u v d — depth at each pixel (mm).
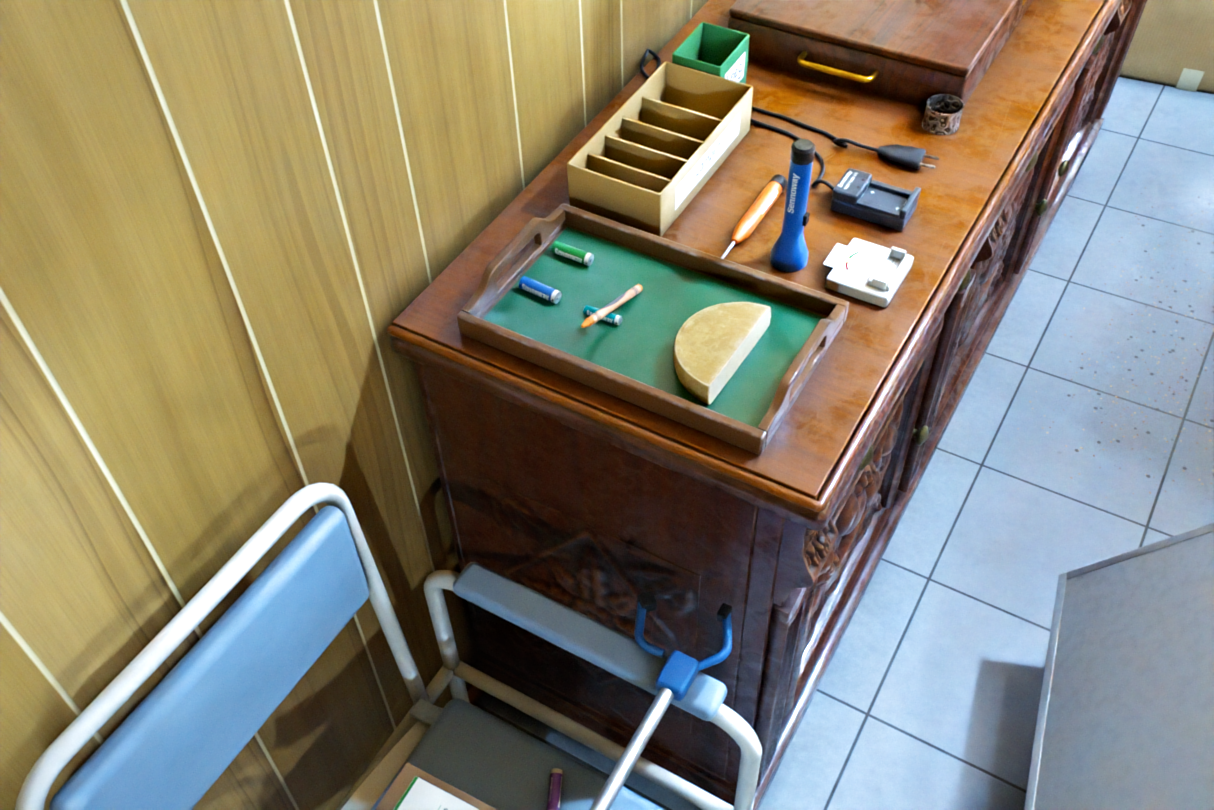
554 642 1238
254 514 1183
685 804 1801
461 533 1559
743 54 1482
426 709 1413
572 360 1164
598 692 1686
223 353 1049
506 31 1268
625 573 1397
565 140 1482
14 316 841
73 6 794
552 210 1371
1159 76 3058
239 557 1057
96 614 1033
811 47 1515
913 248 1309
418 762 1341
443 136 1233
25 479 905
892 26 1498
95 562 1007
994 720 1886
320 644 1182
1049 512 2161
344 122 1081
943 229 1330
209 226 976
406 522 1481
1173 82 3054
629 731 1724
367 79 1088
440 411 1363
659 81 1466
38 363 874
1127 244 2661
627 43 1538
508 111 1332
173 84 890
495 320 1235
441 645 1446
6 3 753
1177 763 1436
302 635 1144
